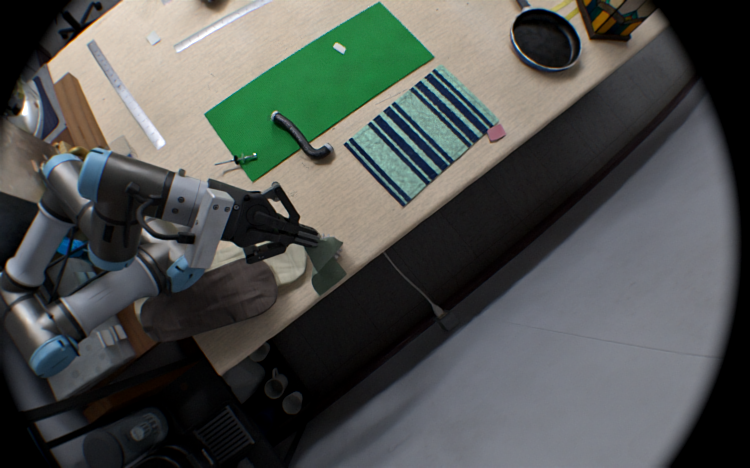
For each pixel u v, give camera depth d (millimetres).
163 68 824
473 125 788
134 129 799
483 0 849
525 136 790
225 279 683
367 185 772
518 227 1649
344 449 825
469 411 589
